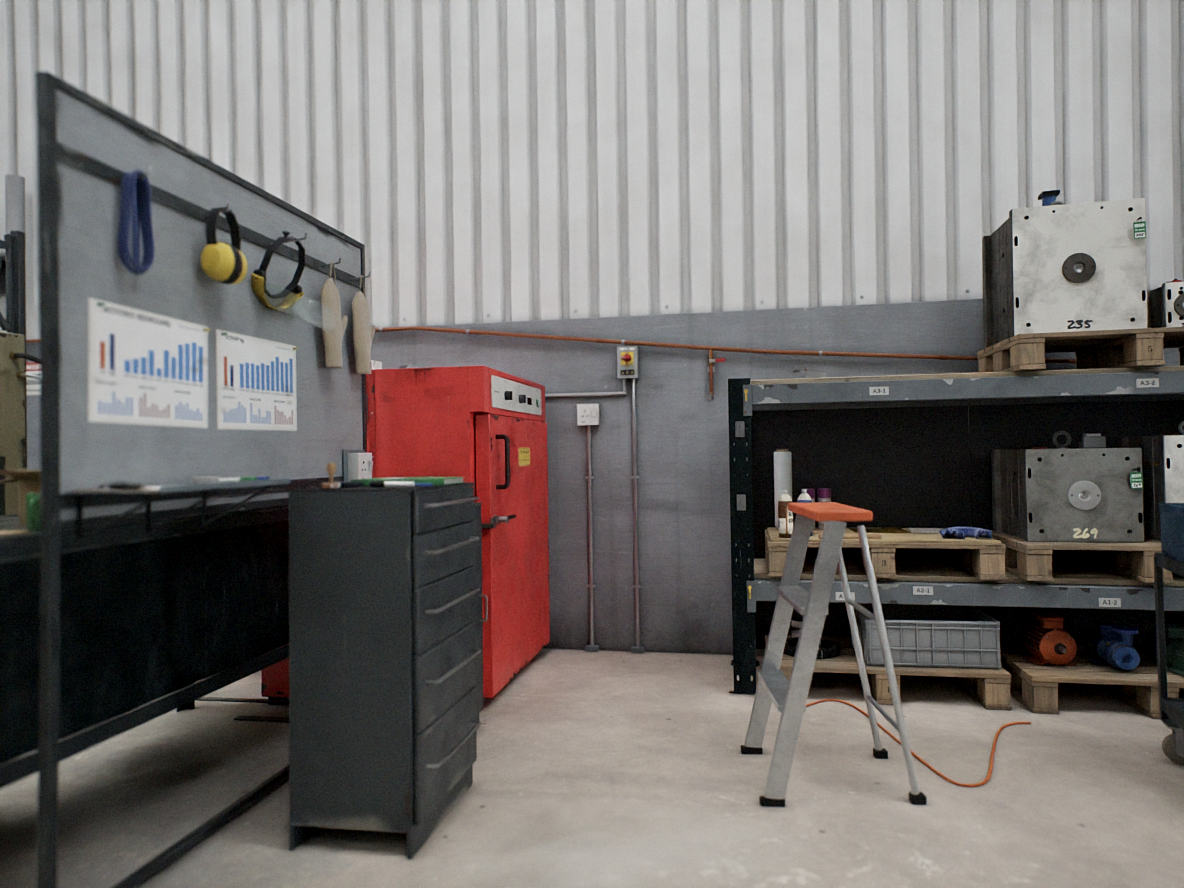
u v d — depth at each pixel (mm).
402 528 2167
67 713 2003
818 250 4237
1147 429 3802
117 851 2238
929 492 3976
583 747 2936
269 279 2628
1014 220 3395
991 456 3840
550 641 4422
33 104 5140
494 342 4508
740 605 3546
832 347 4164
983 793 2516
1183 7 3931
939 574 3492
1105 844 2196
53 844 1788
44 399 1796
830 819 2346
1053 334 3300
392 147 4712
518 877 2049
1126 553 3452
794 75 4251
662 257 4367
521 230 4519
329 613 2203
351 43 4729
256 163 4852
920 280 4147
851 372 4144
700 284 4326
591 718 3254
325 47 4760
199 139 4908
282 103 4832
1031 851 2158
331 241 3028
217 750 2982
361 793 2177
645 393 4343
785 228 4267
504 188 4580
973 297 4069
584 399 4406
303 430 2810
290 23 4804
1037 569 3297
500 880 2037
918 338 4086
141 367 2066
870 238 4166
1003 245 3608
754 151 4283
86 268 1905
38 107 1809
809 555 4078
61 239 1838
